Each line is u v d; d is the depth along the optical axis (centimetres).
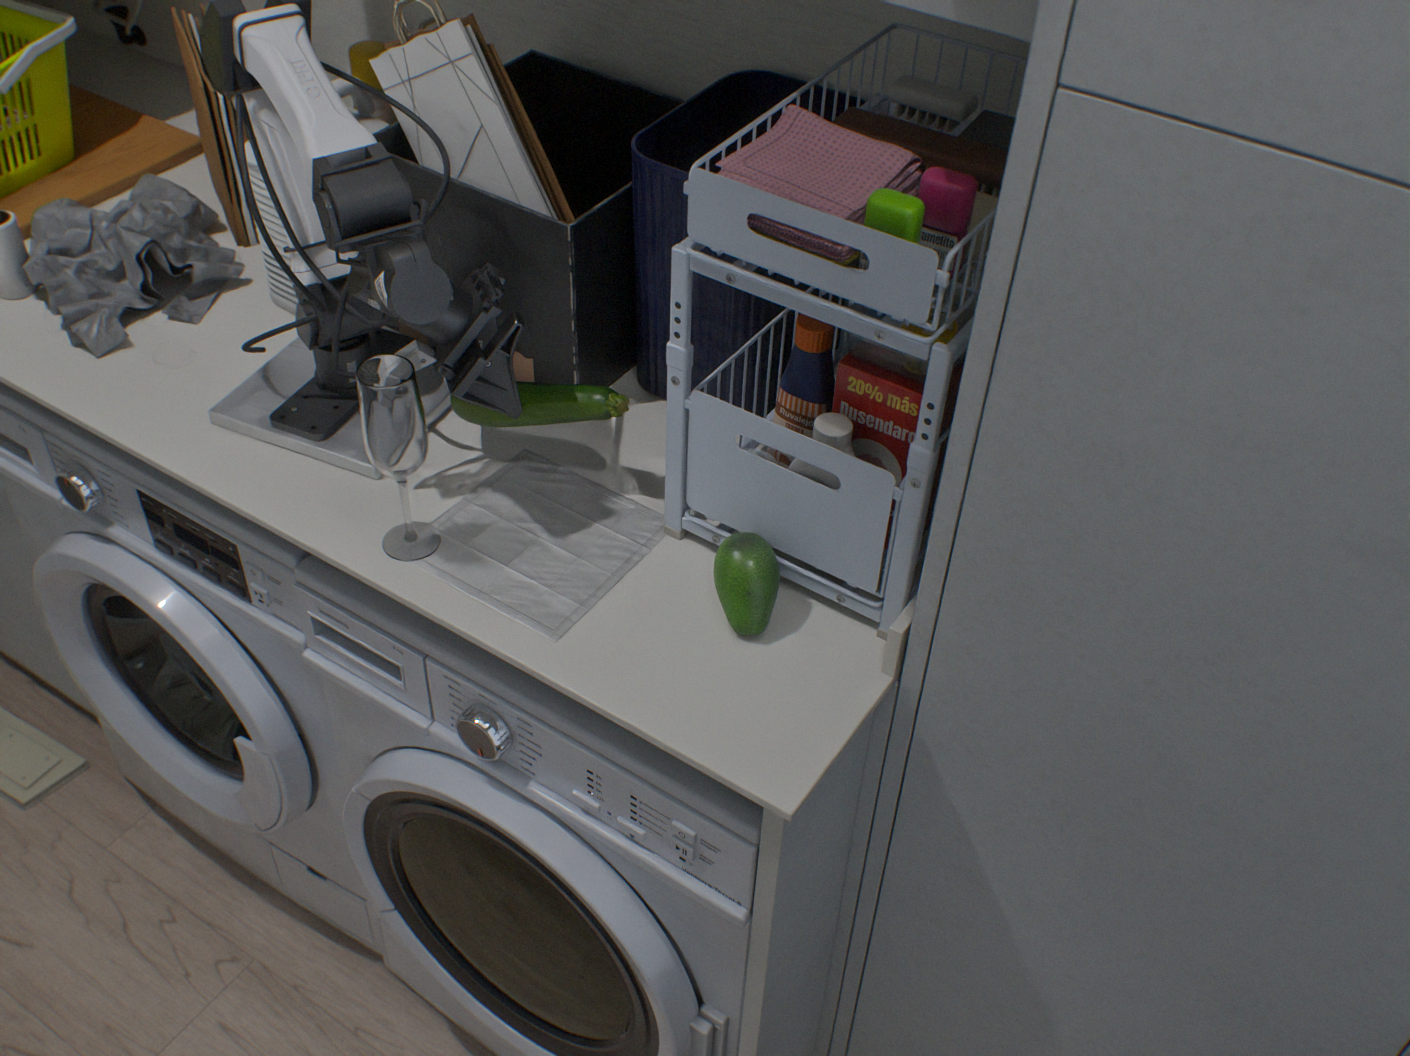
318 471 147.0
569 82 168.6
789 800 116.9
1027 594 112.4
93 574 171.0
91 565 170.3
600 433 153.1
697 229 114.6
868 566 126.3
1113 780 118.9
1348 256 82.5
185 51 177.9
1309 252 83.7
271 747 170.9
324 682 160.5
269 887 215.5
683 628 131.3
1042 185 91.2
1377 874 108.0
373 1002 201.9
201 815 213.5
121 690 198.3
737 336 145.7
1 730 234.7
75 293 165.9
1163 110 83.9
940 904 144.0
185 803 214.9
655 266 145.8
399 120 154.6
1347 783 104.7
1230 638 103.3
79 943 207.7
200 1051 195.9
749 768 119.3
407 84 150.8
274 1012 200.4
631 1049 158.3
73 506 167.8
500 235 145.9
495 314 130.7
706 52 159.5
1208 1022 129.8
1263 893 116.3
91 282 168.0
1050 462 103.5
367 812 163.8
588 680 126.2
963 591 116.4
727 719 123.2
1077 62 85.3
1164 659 108.1
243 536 152.4
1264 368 89.6
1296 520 94.5
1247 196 83.9
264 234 132.4
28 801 225.1
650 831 134.5
